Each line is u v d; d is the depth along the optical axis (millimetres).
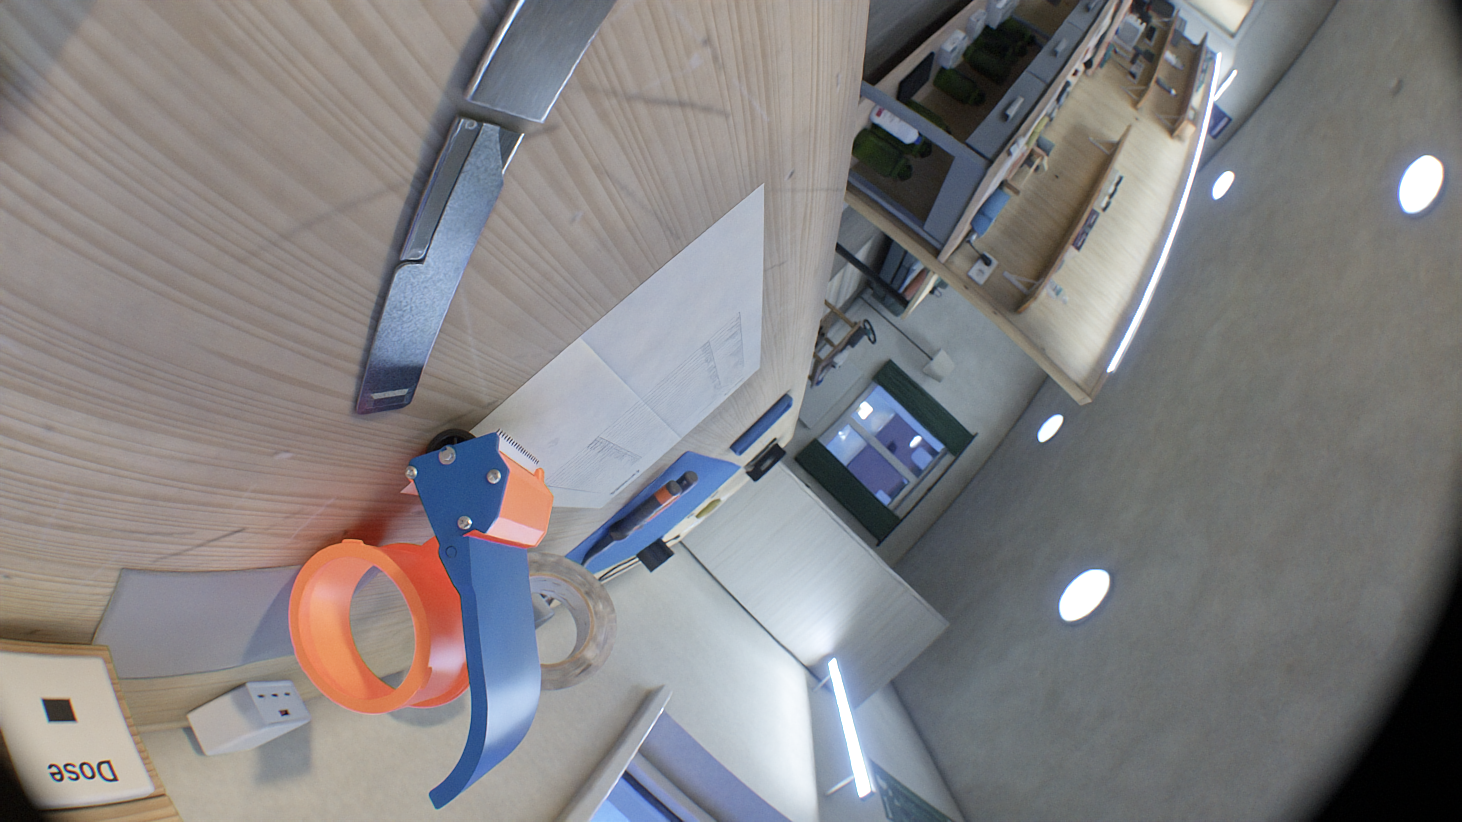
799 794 732
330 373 111
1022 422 5024
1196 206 3450
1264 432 1147
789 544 1935
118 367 58
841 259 4094
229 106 56
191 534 95
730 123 166
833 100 207
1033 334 1779
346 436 131
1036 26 2324
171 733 128
